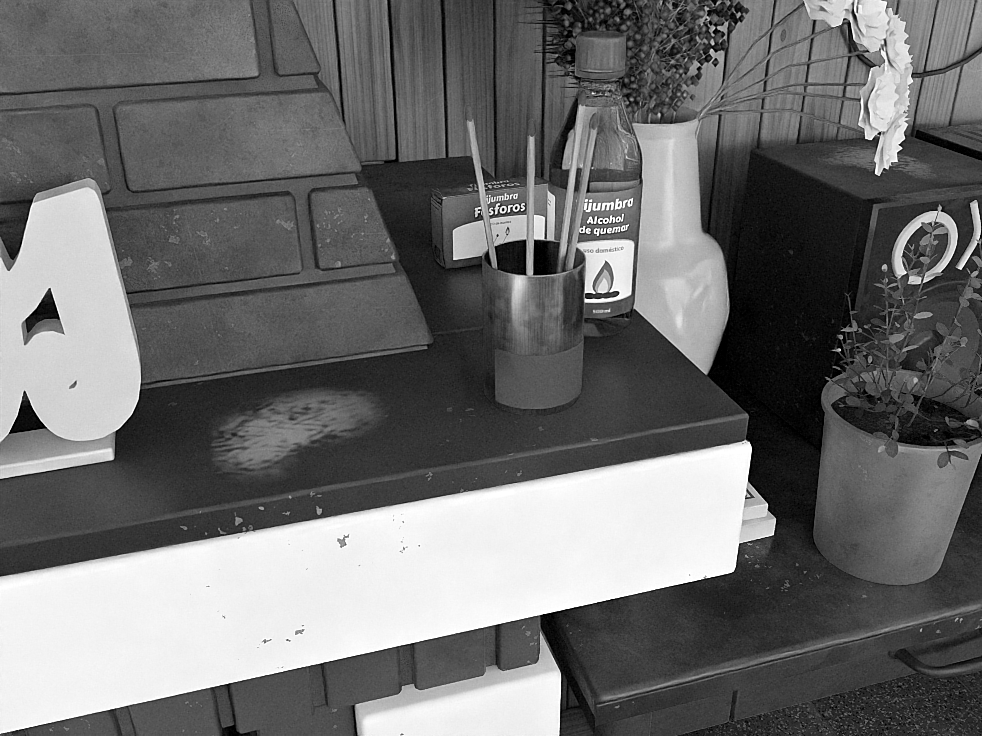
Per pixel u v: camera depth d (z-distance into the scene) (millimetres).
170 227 629
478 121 1176
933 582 936
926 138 1238
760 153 1158
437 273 848
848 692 1836
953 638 982
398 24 1099
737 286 1250
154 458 588
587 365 691
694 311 968
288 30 616
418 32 1109
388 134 1152
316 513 564
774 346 1192
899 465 863
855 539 924
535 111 1192
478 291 812
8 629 534
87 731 658
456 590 617
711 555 671
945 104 1365
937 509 885
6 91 580
